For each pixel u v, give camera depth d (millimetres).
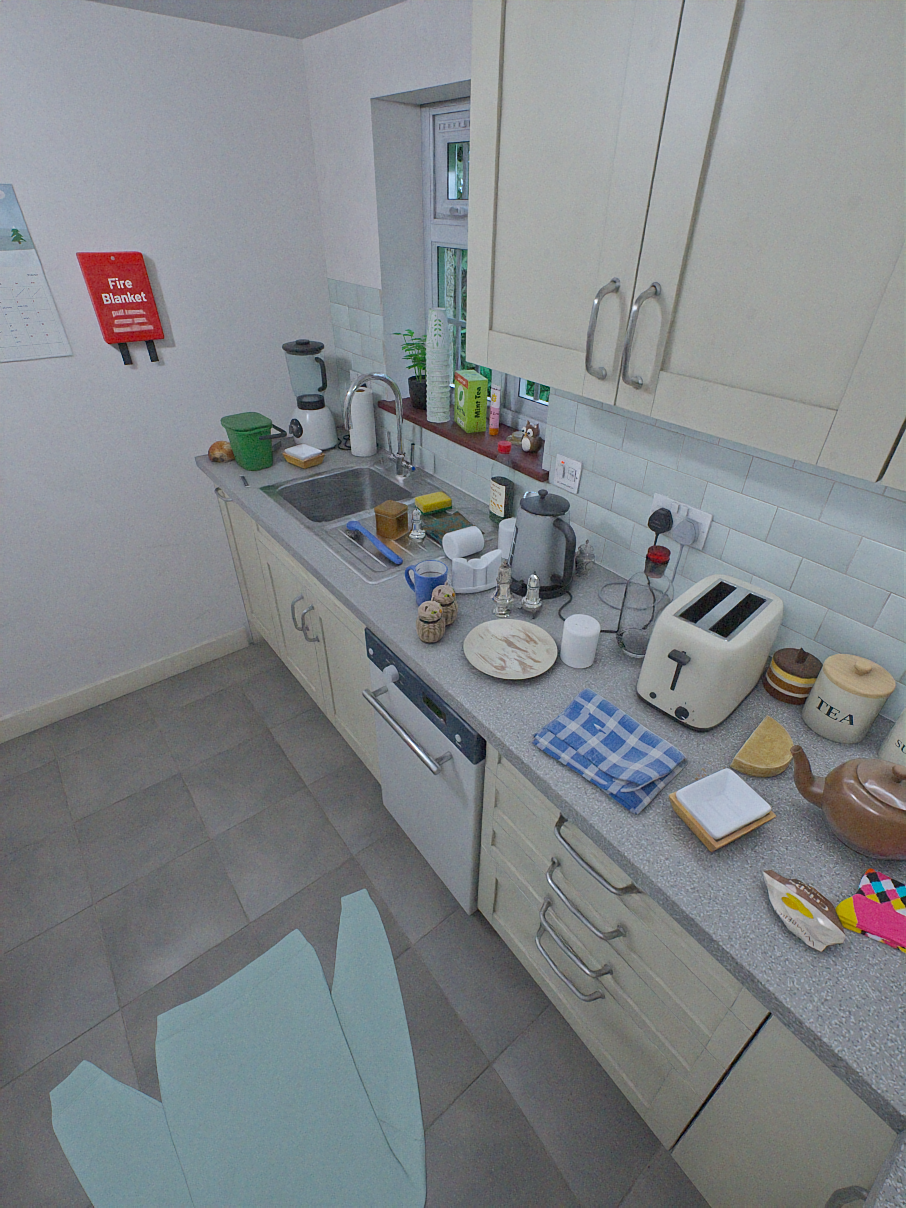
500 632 1286
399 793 1686
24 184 1577
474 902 1551
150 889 1736
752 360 773
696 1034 950
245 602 2525
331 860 1813
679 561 1347
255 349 2117
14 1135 1296
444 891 1736
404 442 2123
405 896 1723
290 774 2081
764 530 1162
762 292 737
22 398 1775
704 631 1000
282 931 1640
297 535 1664
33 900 1710
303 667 2159
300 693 2420
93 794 2007
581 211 897
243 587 2455
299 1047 1409
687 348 837
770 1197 944
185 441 2113
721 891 819
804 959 749
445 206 1745
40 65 1503
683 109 732
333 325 2242
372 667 1506
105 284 1736
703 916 790
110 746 2180
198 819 1929
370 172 1756
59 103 1551
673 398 872
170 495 2167
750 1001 819
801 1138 835
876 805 815
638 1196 1224
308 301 2155
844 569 1069
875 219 629
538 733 1048
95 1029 1452
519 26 878
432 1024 1461
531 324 1052
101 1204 1206
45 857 1819
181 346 1969
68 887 1741
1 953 1594
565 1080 1375
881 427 680
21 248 1624
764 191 700
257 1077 1365
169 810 1956
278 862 1807
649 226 814
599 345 943
